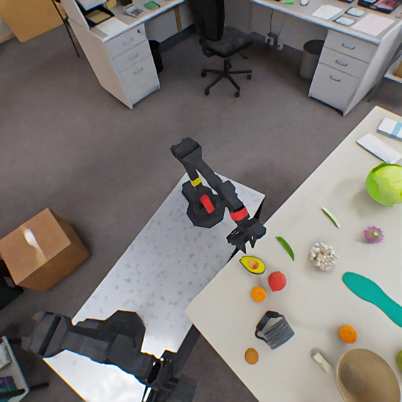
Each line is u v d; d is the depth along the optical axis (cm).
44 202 218.8
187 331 101.9
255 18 310.5
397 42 215.7
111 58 223.3
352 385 81.4
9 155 251.7
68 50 347.7
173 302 108.0
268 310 93.2
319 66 228.9
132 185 221.0
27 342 64.2
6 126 275.0
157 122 259.8
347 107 233.6
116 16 228.7
